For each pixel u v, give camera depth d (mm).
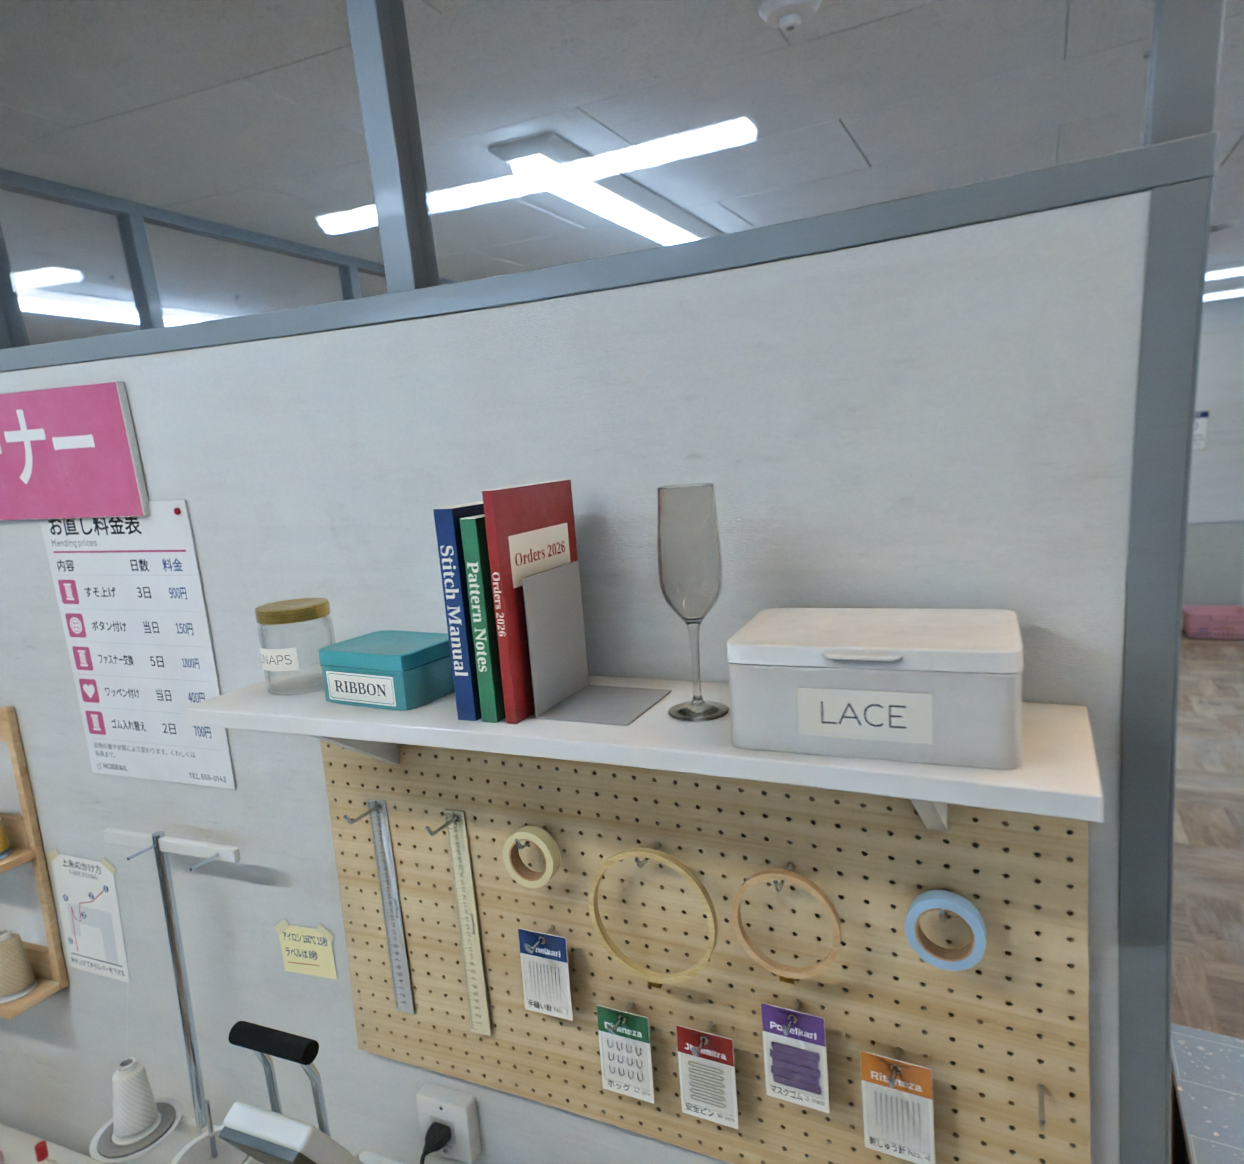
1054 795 599
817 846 880
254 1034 997
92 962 1503
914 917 809
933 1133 863
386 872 1149
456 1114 1177
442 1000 1155
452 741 820
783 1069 918
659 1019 1010
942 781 629
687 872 912
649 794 953
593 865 1006
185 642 1245
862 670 657
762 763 686
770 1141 978
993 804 617
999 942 822
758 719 699
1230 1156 1435
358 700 918
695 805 931
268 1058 1031
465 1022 1145
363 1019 1227
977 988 840
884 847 850
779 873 865
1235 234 4138
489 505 777
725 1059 950
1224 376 6866
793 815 884
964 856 818
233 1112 1015
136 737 1334
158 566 1235
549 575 844
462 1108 1171
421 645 919
